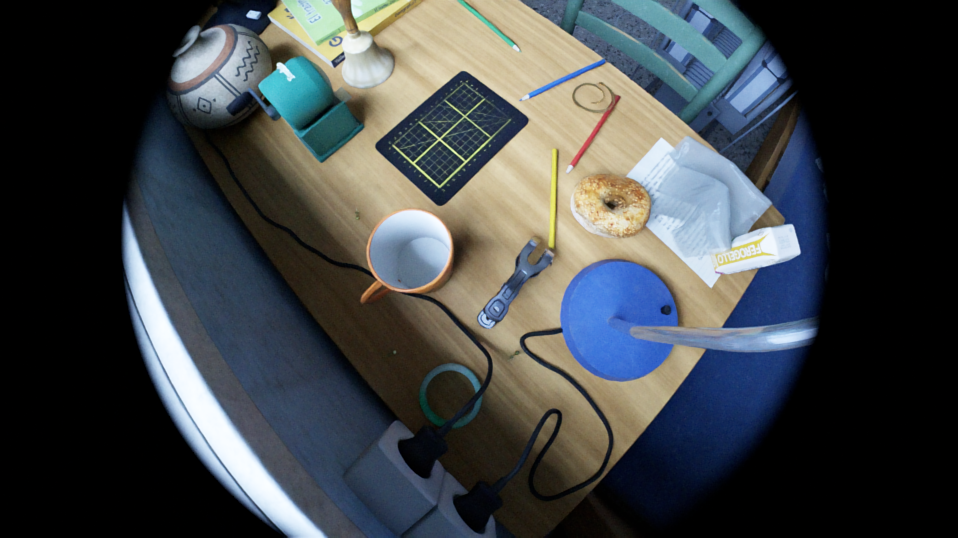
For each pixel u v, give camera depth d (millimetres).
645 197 360
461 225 389
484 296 366
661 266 375
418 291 283
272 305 336
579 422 331
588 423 330
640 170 407
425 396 332
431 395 339
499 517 305
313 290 369
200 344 166
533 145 417
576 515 392
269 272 394
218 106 355
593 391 339
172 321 158
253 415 162
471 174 403
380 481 211
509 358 349
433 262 369
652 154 414
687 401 584
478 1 488
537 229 387
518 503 309
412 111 428
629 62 1359
